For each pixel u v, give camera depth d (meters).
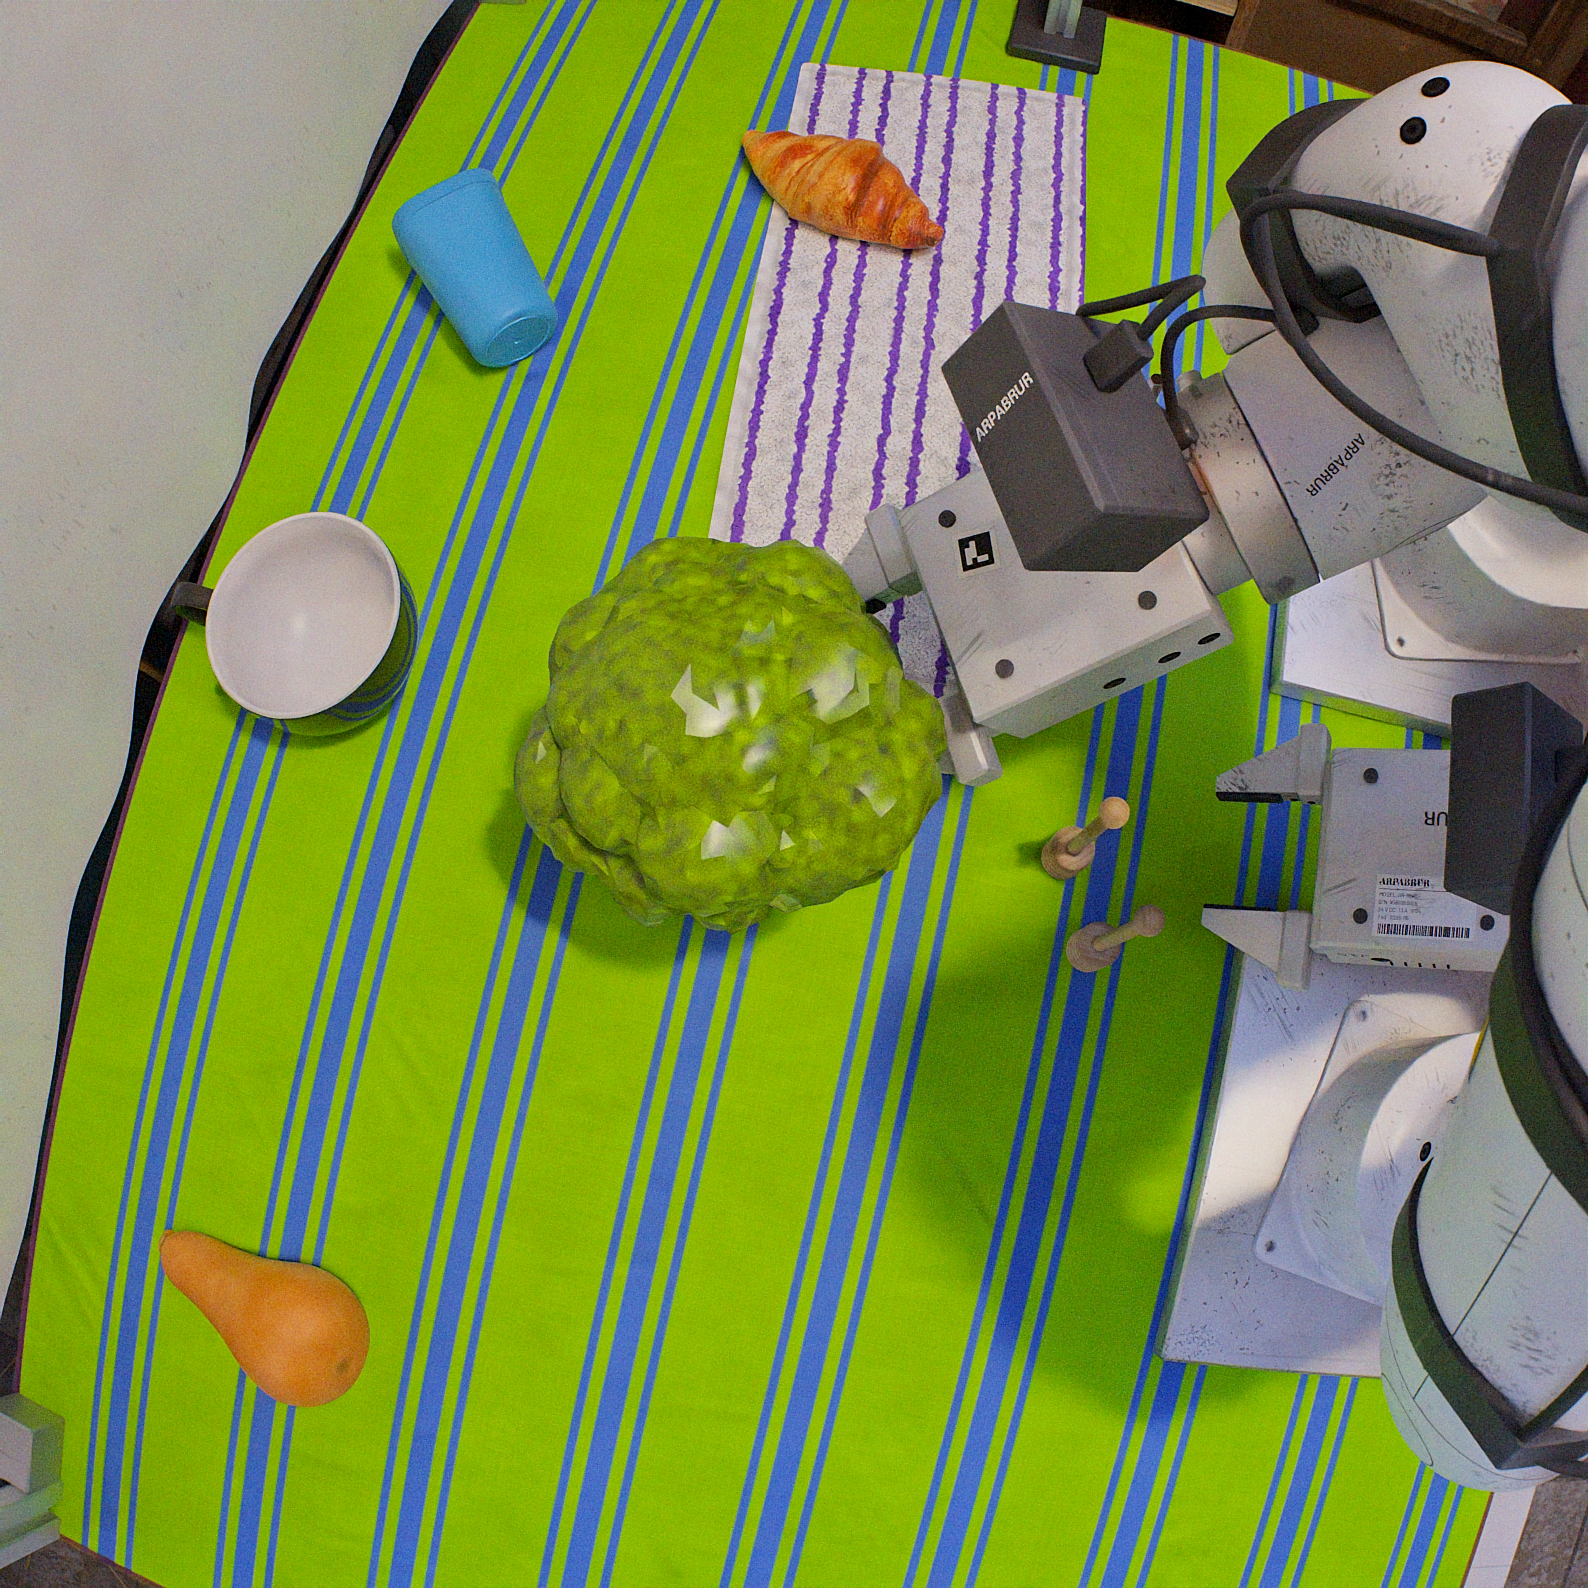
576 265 0.648
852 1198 0.530
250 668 0.559
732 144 0.672
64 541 0.497
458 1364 0.506
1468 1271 0.207
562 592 0.599
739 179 0.665
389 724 0.581
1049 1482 0.496
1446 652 0.574
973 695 0.404
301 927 0.556
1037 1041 0.548
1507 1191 0.187
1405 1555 0.480
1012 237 0.652
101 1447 0.483
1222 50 0.706
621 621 0.386
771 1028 0.549
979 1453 0.500
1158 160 0.676
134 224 0.469
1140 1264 0.523
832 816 0.372
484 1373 0.505
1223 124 0.687
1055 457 0.297
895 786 0.374
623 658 0.374
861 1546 0.487
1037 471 0.303
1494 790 0.348
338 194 0.640
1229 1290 0.502
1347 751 0.466
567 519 0.608
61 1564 1.119
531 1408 0.502
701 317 0.639
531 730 0.417
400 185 0.665
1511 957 0.174
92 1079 0.533
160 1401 0.493
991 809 0.575
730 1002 0.551
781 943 0.558
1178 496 0.308
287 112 0.555
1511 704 0.350
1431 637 0.576
